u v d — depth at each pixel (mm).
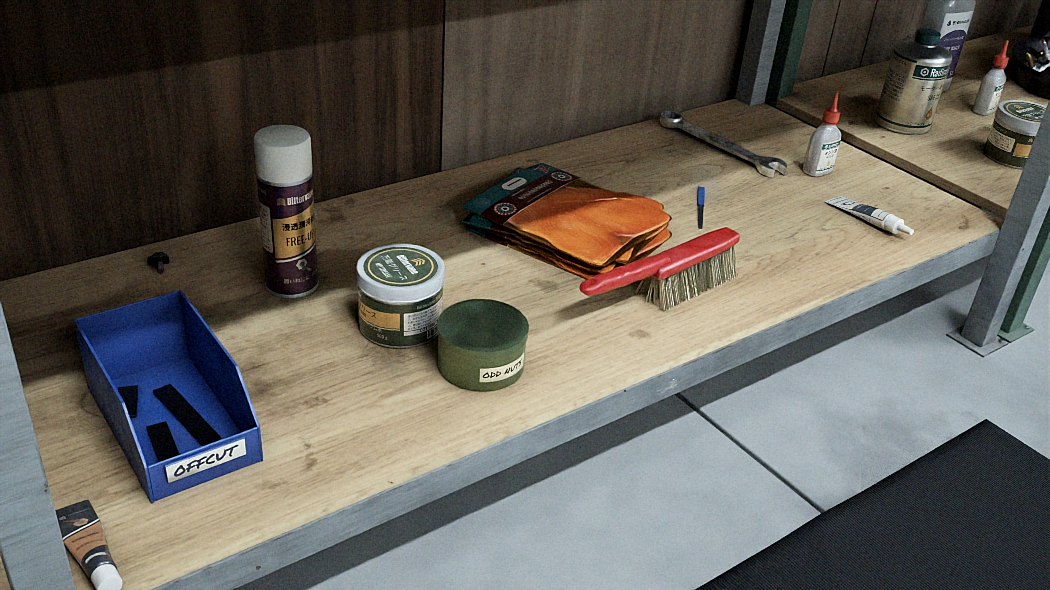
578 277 1341
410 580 1154
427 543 1202
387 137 1507
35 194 1239
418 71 1482
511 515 1249
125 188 1304
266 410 1078
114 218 1315
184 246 1337
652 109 1817
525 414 1102
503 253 1378
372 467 1018
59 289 1236
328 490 987
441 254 1365
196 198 1371
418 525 1224
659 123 1779
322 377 1131
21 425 676
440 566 1174
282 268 1231
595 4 1618
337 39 1378
